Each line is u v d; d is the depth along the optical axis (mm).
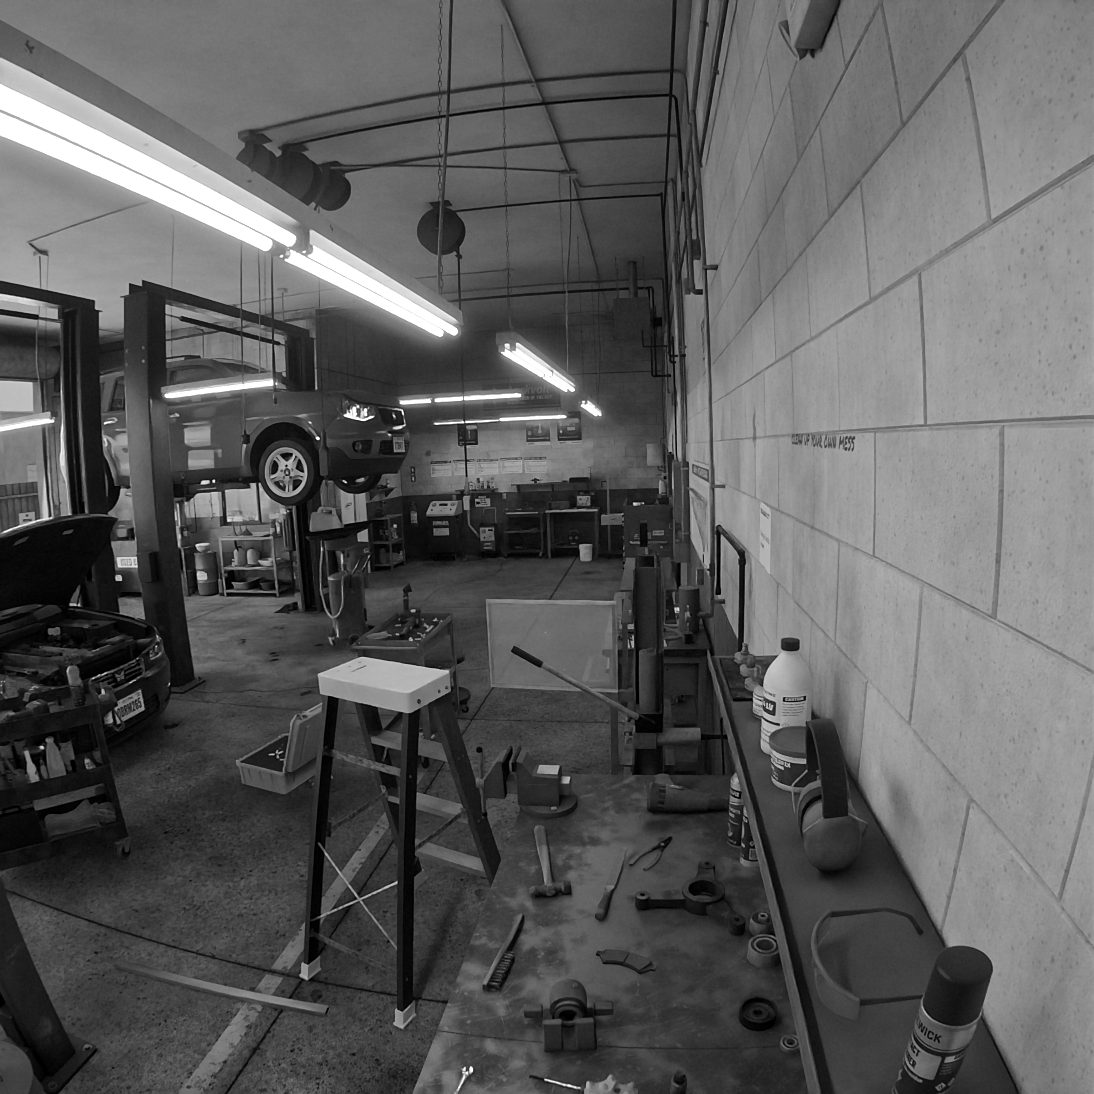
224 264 6923
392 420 6731
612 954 1349
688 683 3746
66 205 4485
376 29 2991
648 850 1764
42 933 2311
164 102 3337
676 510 5728
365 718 2639
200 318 9413
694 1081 988
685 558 5775
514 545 13164
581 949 1383
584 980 1281
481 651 6845
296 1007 2119
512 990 1256
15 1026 1513
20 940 1606
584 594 9377
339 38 3028
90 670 4062
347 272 1509
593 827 1913
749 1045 1059
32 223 4651
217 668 6357
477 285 9054
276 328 7616
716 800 1951
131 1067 1706
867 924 700
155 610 5635
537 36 3189
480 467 13037
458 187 5442
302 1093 1736
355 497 11558
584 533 12943
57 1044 1623
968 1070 456
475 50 3303
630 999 1216
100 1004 1976
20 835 2703
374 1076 1842
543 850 1760
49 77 573
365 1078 1830
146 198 4736
